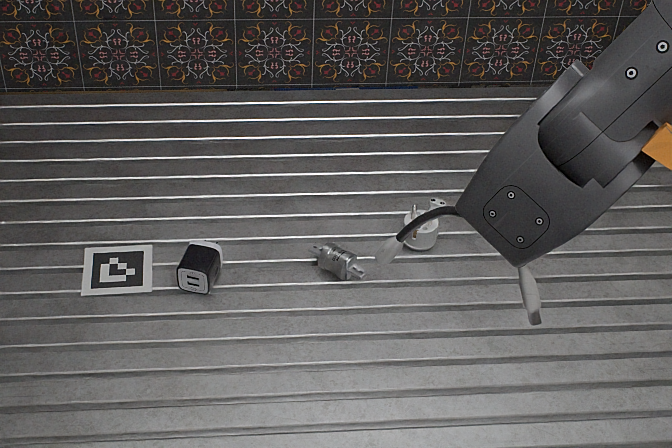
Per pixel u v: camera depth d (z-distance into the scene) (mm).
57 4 1209
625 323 1037
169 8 1225
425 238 1090
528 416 949
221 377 966
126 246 1090
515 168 678
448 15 1263
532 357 1003
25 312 1016
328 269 1062
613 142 657
